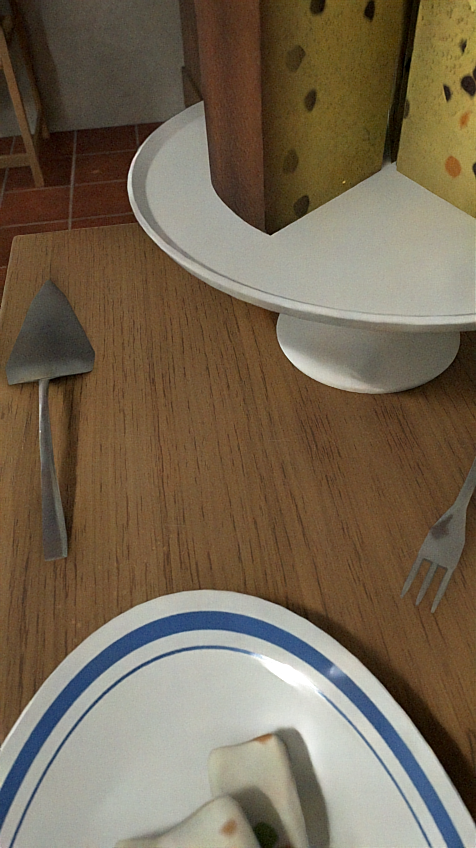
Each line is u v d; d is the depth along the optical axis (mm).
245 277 282
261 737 236
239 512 334
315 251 295
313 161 301
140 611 269
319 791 239
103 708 254
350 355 391
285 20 246
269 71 253
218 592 273
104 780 242
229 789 223
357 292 272
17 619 298
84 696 253
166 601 271
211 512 335
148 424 379
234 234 307
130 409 388
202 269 280
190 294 467
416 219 310
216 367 412
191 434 373
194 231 310
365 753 239
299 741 248
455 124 298
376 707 242
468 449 357
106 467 358
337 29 269
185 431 374
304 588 303
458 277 277
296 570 310
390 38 297
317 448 362
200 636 268
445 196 321
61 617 297
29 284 483
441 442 361
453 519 314
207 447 365
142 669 262
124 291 472
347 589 302
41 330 441
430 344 398
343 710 247
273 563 313
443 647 281
